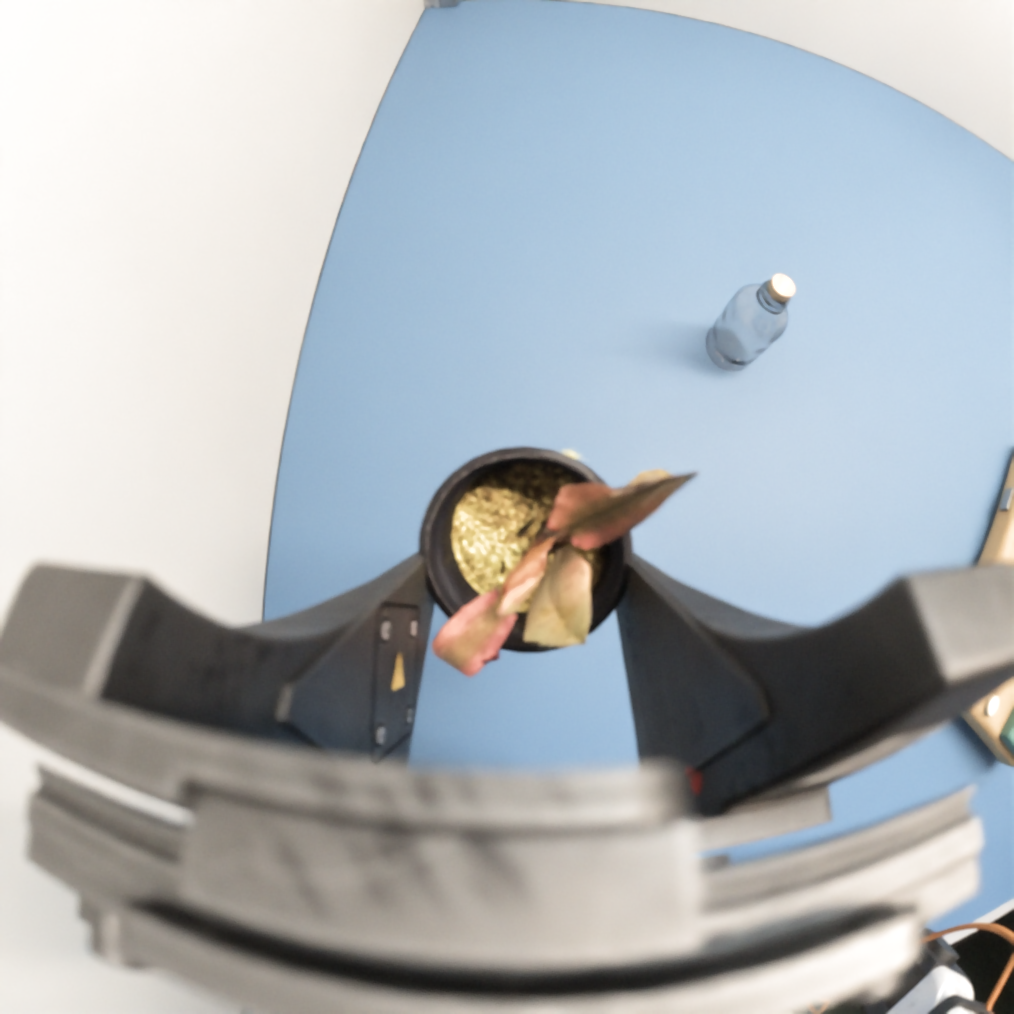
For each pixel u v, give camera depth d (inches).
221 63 6.58
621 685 12.68
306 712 2.37
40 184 3.88
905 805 11.48
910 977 5.97
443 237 14.20
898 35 10.63
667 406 13.31
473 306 13.90
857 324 13.21
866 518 12.65
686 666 3.20
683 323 13.51
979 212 13.33
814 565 12.64
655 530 13.02
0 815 3.58
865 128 13.99
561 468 5.03
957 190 13.49
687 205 13.89
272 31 7.56
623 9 15.23
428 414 13.66
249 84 7.83
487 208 14.22
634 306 13.63
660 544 12.98
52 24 2.24
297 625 2.90
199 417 9.76
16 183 3.41
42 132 3.41
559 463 4.82
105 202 5.42
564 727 12.65
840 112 14.12
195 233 8.15
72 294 5.40
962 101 12.13
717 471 13.06
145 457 8.11
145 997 4.93
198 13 5.06
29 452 5.13
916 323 13.08
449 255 14.12
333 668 2.77
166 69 5.24
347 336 14.04
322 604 3.49
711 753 2.66
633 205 13.98
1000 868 10.25
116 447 7.24
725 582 12.77
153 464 8.38
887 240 13.43
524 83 14.81
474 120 14.69
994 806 10.89
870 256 13.40
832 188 13.73
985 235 13.22
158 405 8.30
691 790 3.03
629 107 14.45
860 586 12.47
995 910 9.86
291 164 10.92
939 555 12.33
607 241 13.89
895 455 12.75
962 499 12.42
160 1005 5.24
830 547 12.65
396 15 13.50
